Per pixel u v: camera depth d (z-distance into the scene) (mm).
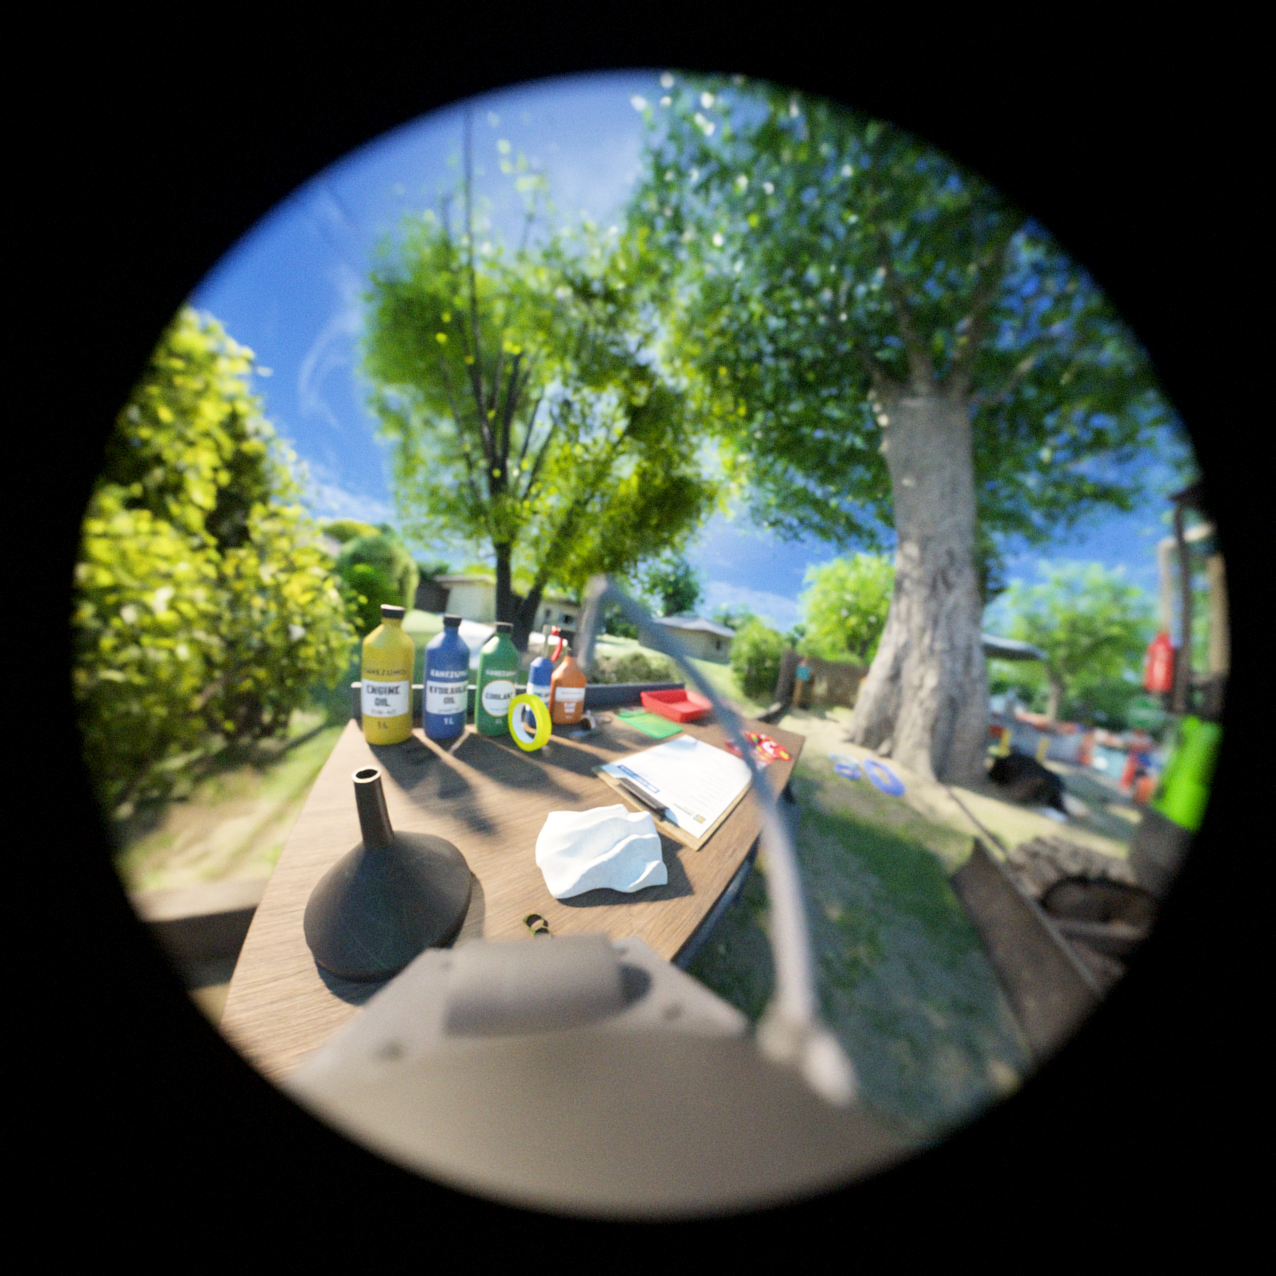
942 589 2363
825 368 3709
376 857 96
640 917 158
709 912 170
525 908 145
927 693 2268
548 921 139
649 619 60
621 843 208
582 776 372
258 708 694
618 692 830
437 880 119
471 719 465
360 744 259
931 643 2393
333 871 83
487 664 410
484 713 413
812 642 8094
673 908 171
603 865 186
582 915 151
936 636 2362
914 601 2709
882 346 2307
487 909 133
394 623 296
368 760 238
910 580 2799
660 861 201
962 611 2159
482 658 412
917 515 2655
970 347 1384
